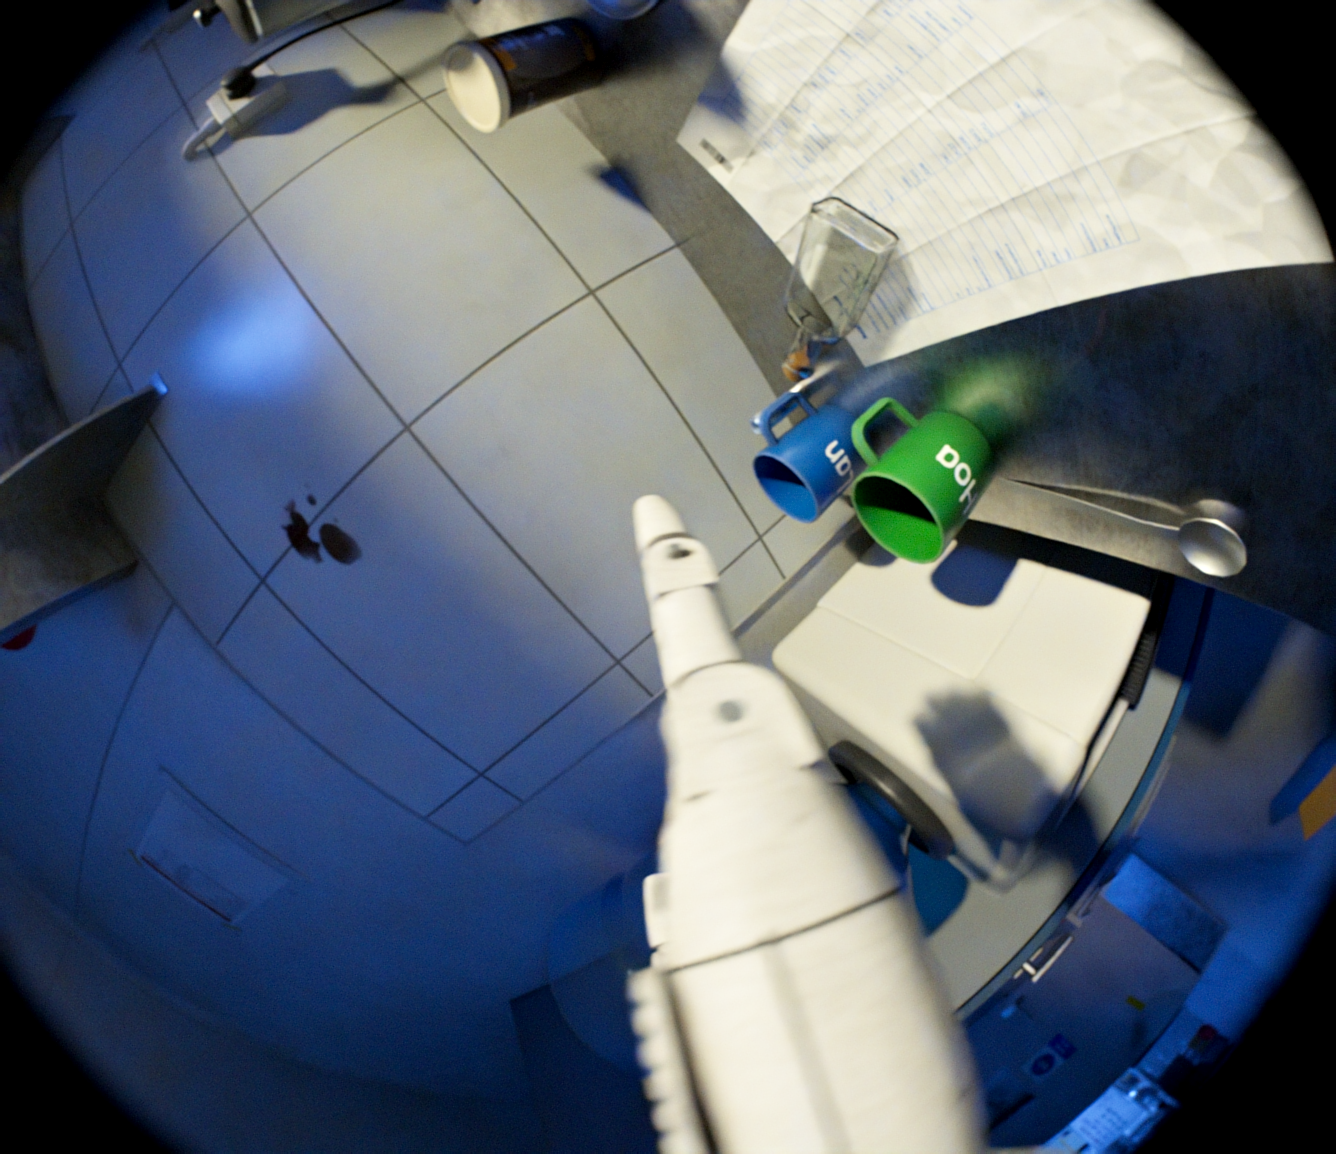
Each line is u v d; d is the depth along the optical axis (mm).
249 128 149
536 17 153
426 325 300
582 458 376
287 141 179
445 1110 593
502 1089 809
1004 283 147
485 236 292
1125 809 283
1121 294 91
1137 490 142
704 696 55
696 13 111
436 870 437
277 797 344
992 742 234
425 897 443
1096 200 68
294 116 167
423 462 331
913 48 70
